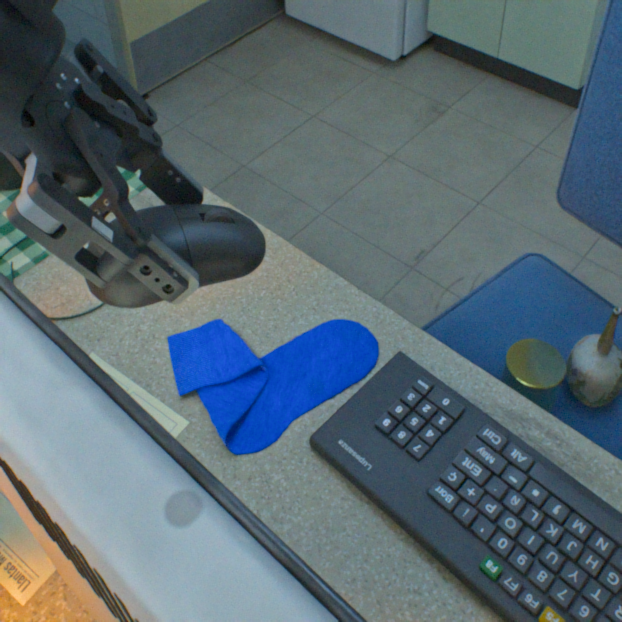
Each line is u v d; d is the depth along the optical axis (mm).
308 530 647
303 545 638
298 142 2362
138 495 212
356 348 777
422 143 2327
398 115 2437
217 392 740
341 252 2010
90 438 226
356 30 2634
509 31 2384
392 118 2427
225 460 698
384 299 1887
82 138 361
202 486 219
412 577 614
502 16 2376
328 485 675
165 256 387
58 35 347
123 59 2568
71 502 216
